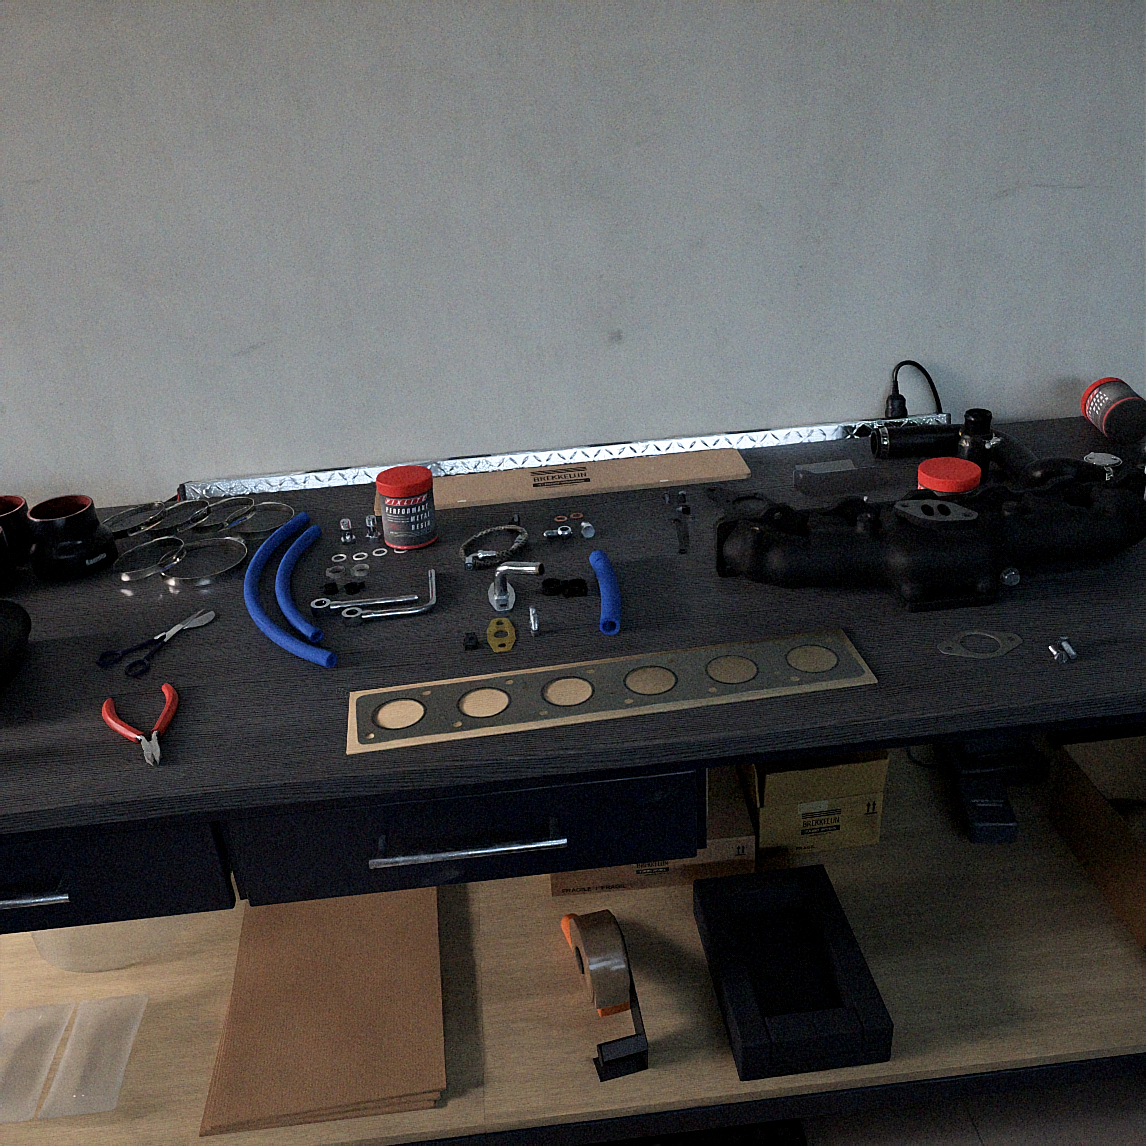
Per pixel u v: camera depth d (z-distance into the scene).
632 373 1.775
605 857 1.224
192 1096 1.478
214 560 1.538
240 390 1.731
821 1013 1.448
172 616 1.405
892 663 1.213
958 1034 1.489
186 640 1.350
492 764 1.105
